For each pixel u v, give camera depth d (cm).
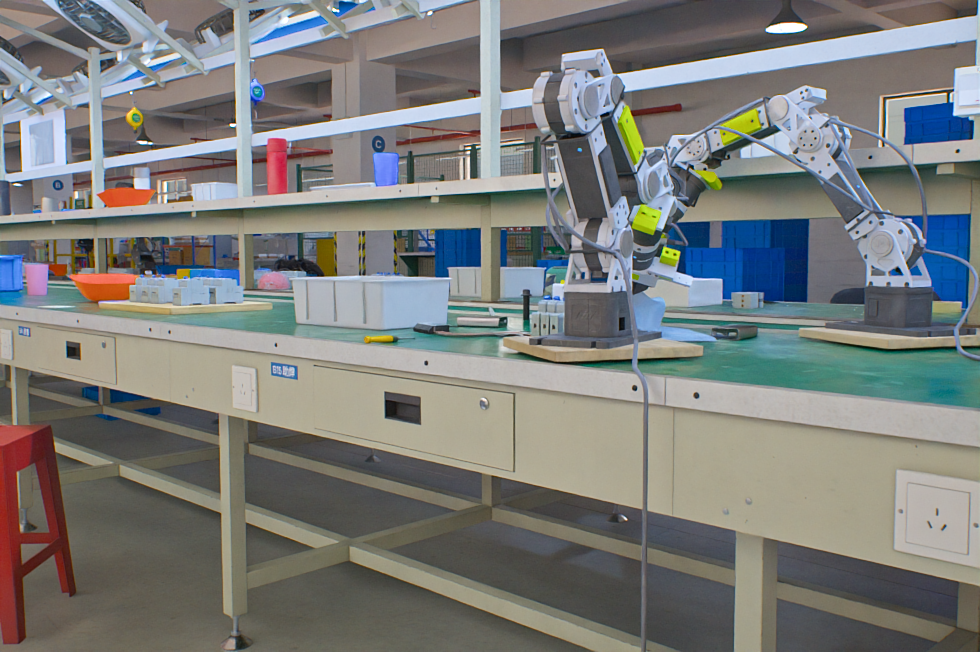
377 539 247.3
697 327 194.2
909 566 99.3
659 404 117.8
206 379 200.4
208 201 339.6
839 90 1177.1
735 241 721.1
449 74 1129.0
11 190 2891.1
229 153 2187.4
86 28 382.4
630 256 144.2
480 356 140.9
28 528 311.8
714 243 1311.7
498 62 270.0
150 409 531.4
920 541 97.4
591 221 142.9
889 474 100.2
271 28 413.3
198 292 249.1
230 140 374.5
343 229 319.6
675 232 783.4
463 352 148.0
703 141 182.5
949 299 525.0
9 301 306.7
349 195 282.0
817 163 166.7
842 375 119.6
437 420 149.6
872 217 159.4
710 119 1305.8
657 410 120.5
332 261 1472.5
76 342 246.1
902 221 159.6
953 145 163.0
